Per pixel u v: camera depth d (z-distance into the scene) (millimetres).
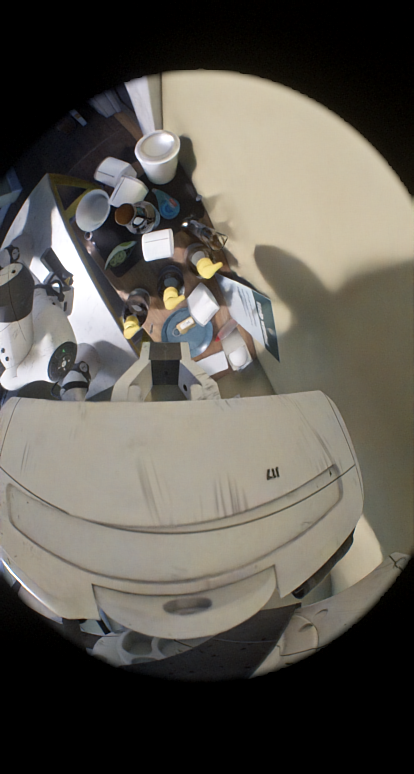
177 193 239
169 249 236
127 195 155
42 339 155
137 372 75
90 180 443
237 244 239
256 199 105
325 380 145
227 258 363
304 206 60
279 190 69
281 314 210
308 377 194
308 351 168
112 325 565
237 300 359
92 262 666
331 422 63
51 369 167
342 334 91
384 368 50
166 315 447
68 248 323
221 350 567
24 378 137
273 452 51
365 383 75
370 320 54
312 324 135
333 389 131
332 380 129
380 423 59
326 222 52
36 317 159
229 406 61
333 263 67
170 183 219
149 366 84
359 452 92
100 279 748
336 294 80
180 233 309
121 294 377
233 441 52
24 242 176
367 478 74
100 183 500
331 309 94
